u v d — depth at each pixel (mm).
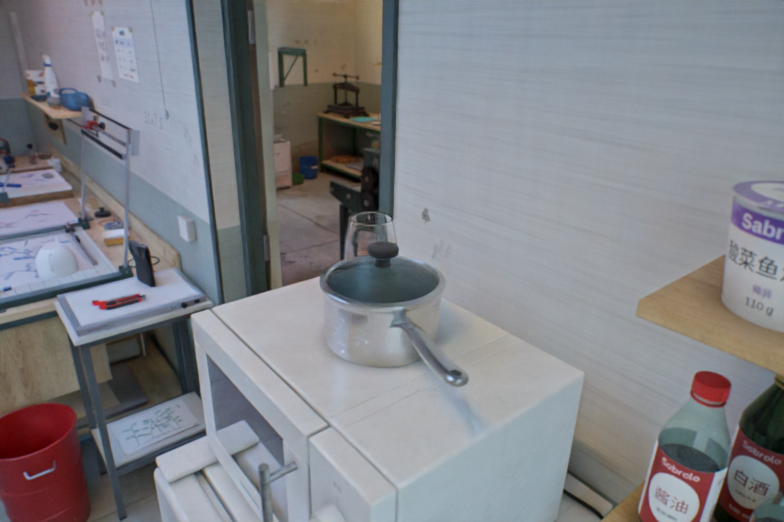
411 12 969
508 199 894
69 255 2308
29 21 4005
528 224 874
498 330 775
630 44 685
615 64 706
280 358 700
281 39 6539
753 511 547
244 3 1750
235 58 1773
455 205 993
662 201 699
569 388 669
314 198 6303
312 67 6908
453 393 640
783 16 560
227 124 1872
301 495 622
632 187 726
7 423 2087
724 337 464
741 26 590
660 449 578
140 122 2407
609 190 752
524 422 623
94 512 2222
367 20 6882
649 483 600
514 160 867
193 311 2079
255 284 2106
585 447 887
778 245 442
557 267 849
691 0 621
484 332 770
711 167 645
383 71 1045
